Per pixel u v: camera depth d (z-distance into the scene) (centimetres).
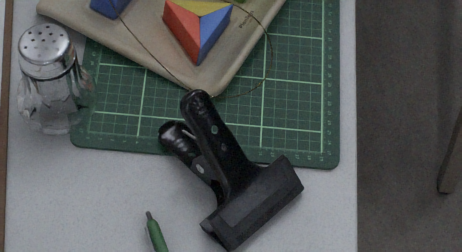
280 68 97.9
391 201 179.6
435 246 175.3
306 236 88.7
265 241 88.2
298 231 88.9
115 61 97.0
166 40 97.3
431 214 178.7
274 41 99.6
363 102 190.6
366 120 188.5
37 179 89.9
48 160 91.1
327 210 90.2
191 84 95.1
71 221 88.0
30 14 99.8
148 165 91.5
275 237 88.5
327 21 101.4
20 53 85.7
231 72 94.7
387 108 190.3
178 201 89.7
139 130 93.0
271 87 96.6
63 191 89.5
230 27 98.9
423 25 201.7
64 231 87.4
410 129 188.1
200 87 95.0
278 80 97.1
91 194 89.5
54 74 86.2
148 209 89.1
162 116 94.0
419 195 180.6
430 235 176.4
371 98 191.2
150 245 86.5
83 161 91.3
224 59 96.8
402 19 202.1
